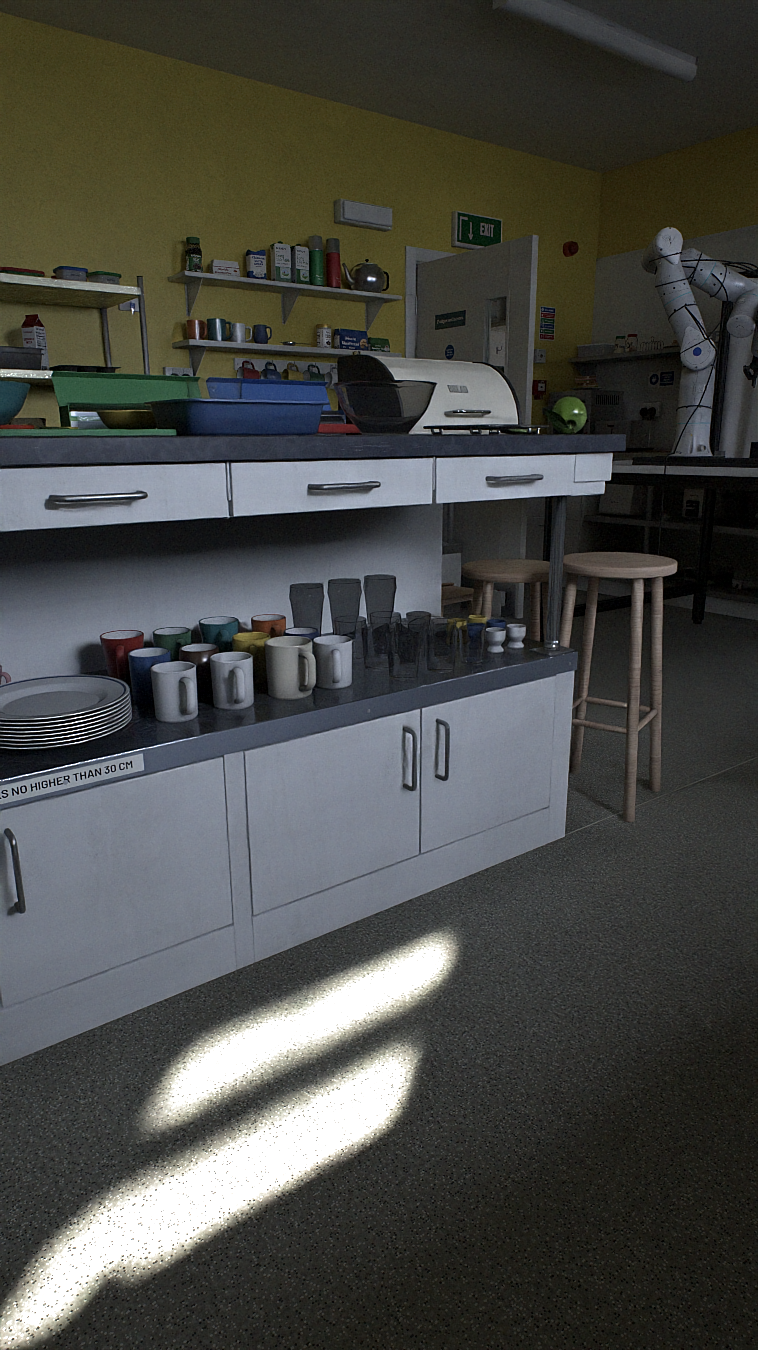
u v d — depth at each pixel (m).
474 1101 1.315
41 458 1.172
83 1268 1.054
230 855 1.577
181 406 1.389
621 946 1.712
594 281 5.851
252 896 1.628
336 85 4.238
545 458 1.783
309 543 2.163
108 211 3.901
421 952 1.697
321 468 1.463
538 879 1.974
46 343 3.594
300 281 4.402
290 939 1.708
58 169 3.742
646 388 5.672
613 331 5.803
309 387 2.056
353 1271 1.048
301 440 1.408
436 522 2.399
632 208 5.536
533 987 1.586
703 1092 1.330
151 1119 1.284
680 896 1.897
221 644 1.886
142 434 1.296
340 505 1.503
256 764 1.567
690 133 4.943
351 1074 1.372
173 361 4.229
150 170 3.971
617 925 1.786
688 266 3.071
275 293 4.474
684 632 4.453
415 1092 1.334
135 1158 1.215
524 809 2.061
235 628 1.898
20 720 1.374
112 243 3.941
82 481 1.229
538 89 4.304
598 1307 1.002
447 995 1.565
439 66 4.029
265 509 1.416
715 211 5.097
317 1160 1.209
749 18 3.587
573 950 1.700
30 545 1.759
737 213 4.993
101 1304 1.010
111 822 1.418
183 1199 1.149
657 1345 0.960
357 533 2.245
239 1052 1.423
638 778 2.554
